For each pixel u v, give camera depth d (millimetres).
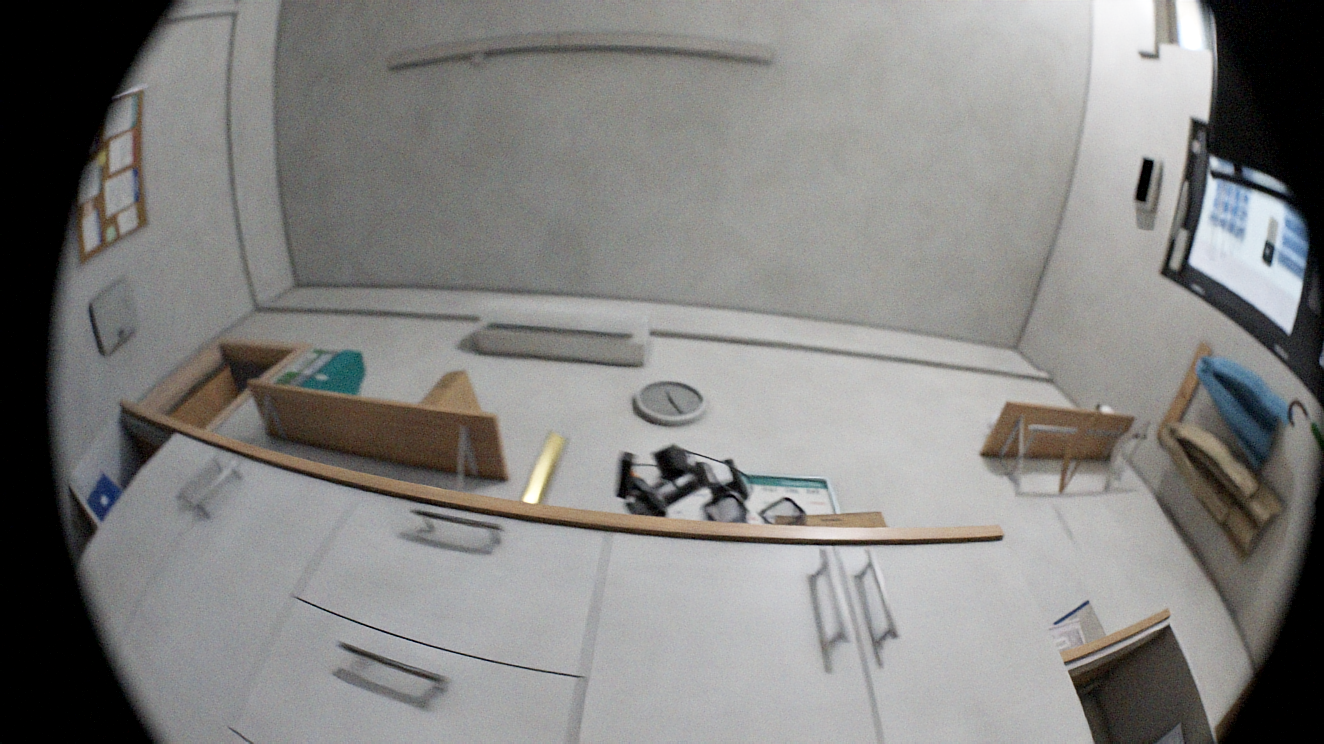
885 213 2519
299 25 1677
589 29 1989
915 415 2009
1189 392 1348
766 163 2401
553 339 2070
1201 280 1267
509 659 504
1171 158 1297
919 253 2641
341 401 1252
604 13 1940
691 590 639
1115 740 573
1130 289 1808
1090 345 2175
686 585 646
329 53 1862
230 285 2037
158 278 1347
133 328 1154
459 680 462
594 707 467
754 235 2636
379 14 1782
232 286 2059
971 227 2517
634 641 556
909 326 2922
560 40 1971
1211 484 1086
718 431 1766
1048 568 1206
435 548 634
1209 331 1211
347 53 1891
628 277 2797
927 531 754
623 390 1952
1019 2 1642
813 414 1935
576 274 2788
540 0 1875
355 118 2151
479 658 499
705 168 2428
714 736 449
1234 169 226
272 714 317
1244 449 908
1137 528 1340
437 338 2205
